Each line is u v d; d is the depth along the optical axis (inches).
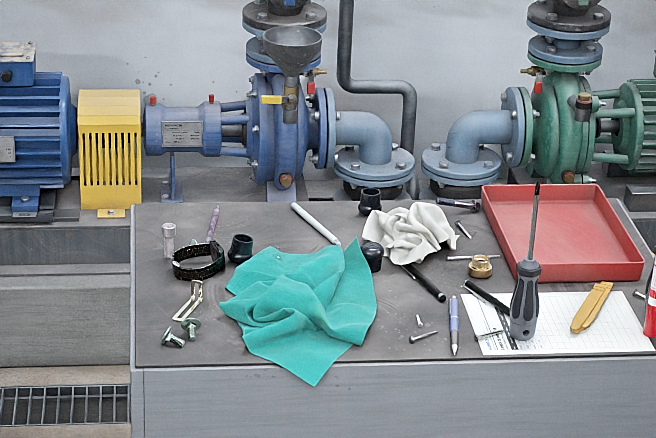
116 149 154.66
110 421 136.28
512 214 87.26
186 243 82.90
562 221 86.72
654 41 155.76
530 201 88.64
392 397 73.90
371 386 73.50
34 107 133.03
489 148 158.99
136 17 148.93
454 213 87.36
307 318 74.23
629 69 156.81
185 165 156.21
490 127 139.90
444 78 155.09
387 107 155.80
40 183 134.96
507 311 77.09
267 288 76.75
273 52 126.53
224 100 153.61
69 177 135.74
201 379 72.33
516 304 74.31
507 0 152.19
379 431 74.67
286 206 87.34
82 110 134.10
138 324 75.22
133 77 151.55
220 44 151.02
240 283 78.43
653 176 148.55
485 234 85.19
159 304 77.02
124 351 136.67
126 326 135.60
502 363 73.72
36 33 148.57
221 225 84.94
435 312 77.36
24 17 147.75
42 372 135.80
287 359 72.79
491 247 83.84
